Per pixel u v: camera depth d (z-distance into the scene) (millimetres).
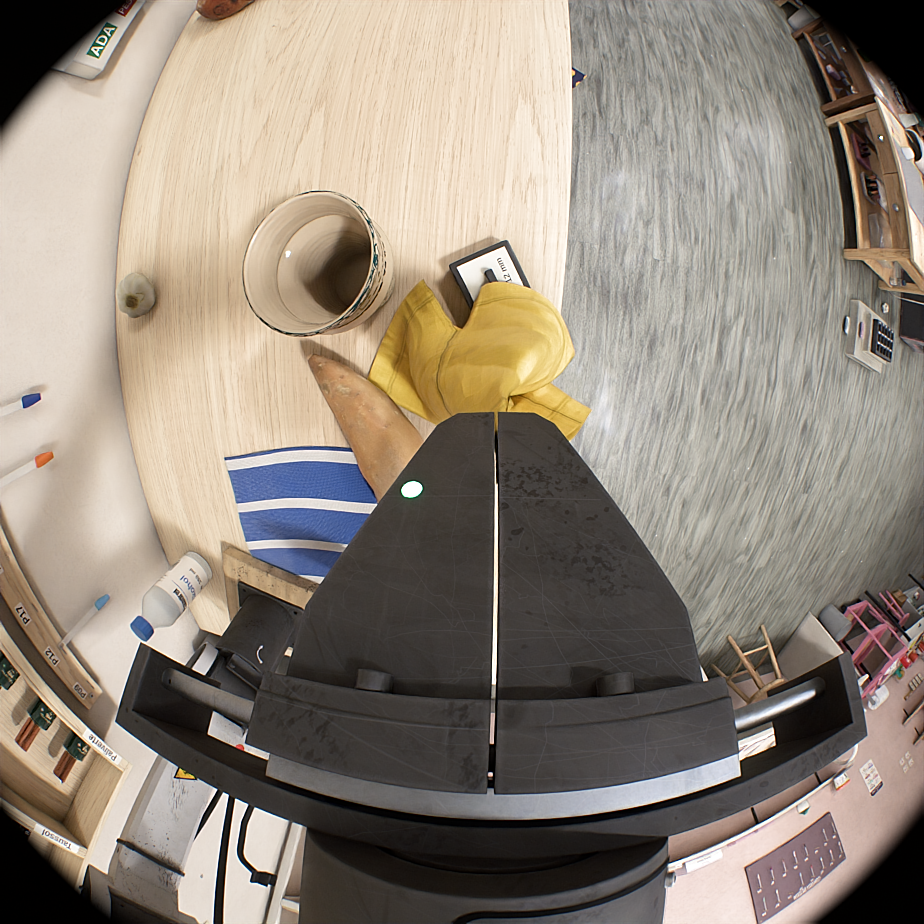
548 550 62
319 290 209
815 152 554
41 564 161
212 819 298
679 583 1423
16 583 118
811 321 911
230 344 262
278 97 165
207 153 182
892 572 1517
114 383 265
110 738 184
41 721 82
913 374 872
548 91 169
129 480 306
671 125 688
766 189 724
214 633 440
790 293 884
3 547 109
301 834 589
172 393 279
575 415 243
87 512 235
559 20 125
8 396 118
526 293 215
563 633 50
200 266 231
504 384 110
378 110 181
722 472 1196
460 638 51
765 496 1233
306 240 171
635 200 838
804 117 471
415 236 229
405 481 77
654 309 981
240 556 342
